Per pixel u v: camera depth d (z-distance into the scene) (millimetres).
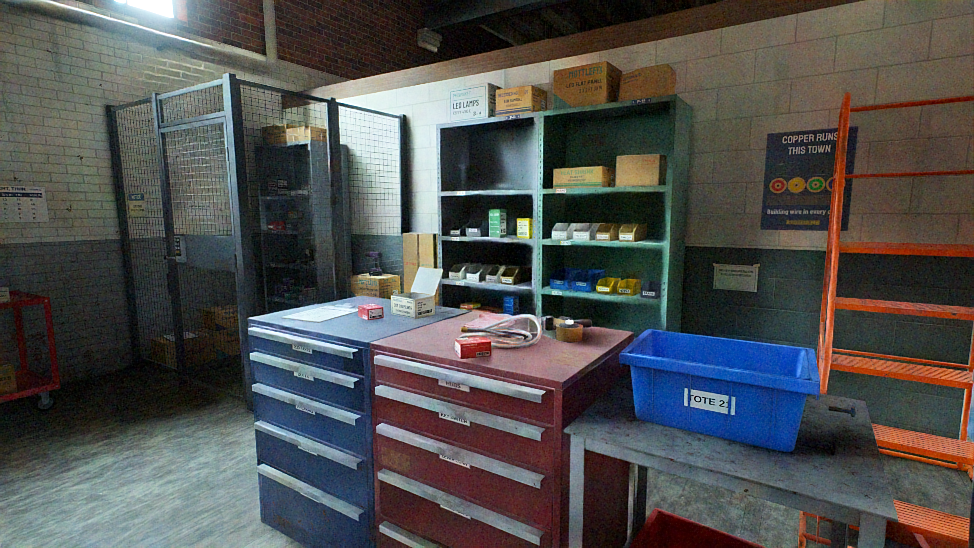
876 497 1026
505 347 1683
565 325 1764
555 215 3734
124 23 4214
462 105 3814
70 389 4047
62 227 4084
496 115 3635
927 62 2653
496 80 4085
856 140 2842
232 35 5128
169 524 2305
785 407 1183
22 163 3858
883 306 2228
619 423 1372
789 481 1083
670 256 3086
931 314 2140
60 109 4024
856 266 2914
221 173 5126
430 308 2212
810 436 1296
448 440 1620
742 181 3184
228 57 4952
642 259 3576
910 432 2108
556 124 3637
